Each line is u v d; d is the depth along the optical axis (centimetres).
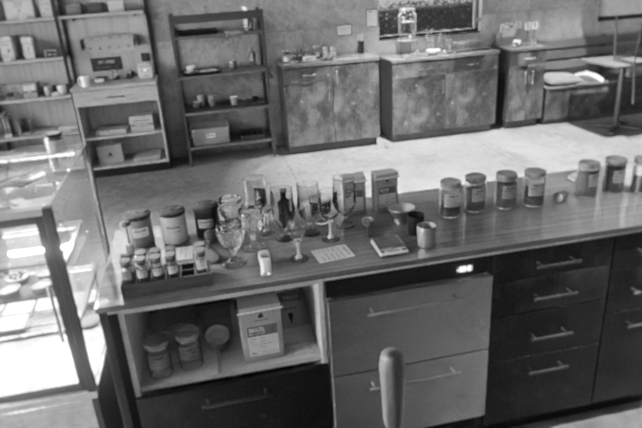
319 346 211.5
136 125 588.9
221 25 606.5
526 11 667.6
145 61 603.6
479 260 203.4
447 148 615.8
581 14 682.4
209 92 628.6
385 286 199.4
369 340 203.5
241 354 212.0
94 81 589.4
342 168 575.8
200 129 605.6
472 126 663.0
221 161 623.0
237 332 217.7
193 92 625.2
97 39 575.9
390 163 580.9
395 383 65.2
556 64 691.9
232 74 585.7
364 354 205.2
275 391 205.9
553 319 219.9
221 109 599.5
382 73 648.8
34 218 166.0
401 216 220.9
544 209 227.2
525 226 214.0
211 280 187.1
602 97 675.6
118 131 588.3
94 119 609.7
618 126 641.2
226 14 563.8
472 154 591.4
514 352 221.9
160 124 615.9
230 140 623.4
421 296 201.2
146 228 215.6
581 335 225.7
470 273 204.6
